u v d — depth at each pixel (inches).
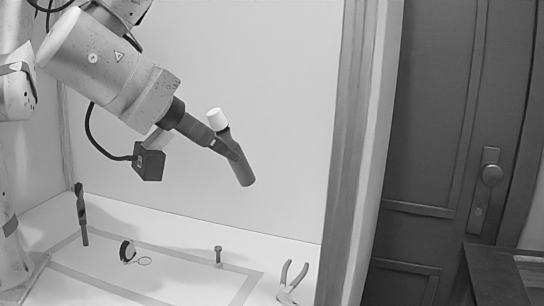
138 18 25.44
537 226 36.02
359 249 12.03
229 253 36.09
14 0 26.21
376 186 18.06
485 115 34.83
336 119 10.34
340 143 10.48
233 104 37.11
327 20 32.49
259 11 34.03
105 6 22.78
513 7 31.35
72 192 45.66
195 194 41.07
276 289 31.50
